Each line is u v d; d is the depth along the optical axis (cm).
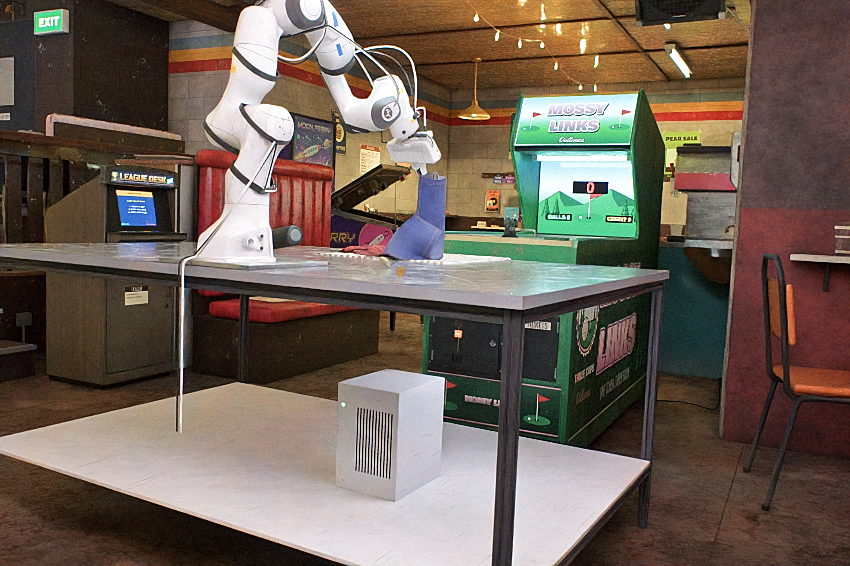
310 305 462.7
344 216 654.5
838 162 329.9
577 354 300.0
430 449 217.1
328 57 205.2
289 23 190.4
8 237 478.4
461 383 312.6
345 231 655.1
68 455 228.6
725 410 357.0
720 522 257.3
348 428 208.4
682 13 380.4
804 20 332.6
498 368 320.7
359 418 206.3
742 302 350.9
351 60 211.1
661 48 739.3
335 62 206.3
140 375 425.2
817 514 267.7
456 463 236.3
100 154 534.0
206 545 222.6
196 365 456.3
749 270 348.7
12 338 480.7
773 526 255.0
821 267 335.3
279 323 442.1
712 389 471.9
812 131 333.8
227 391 318.2
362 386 205.4
